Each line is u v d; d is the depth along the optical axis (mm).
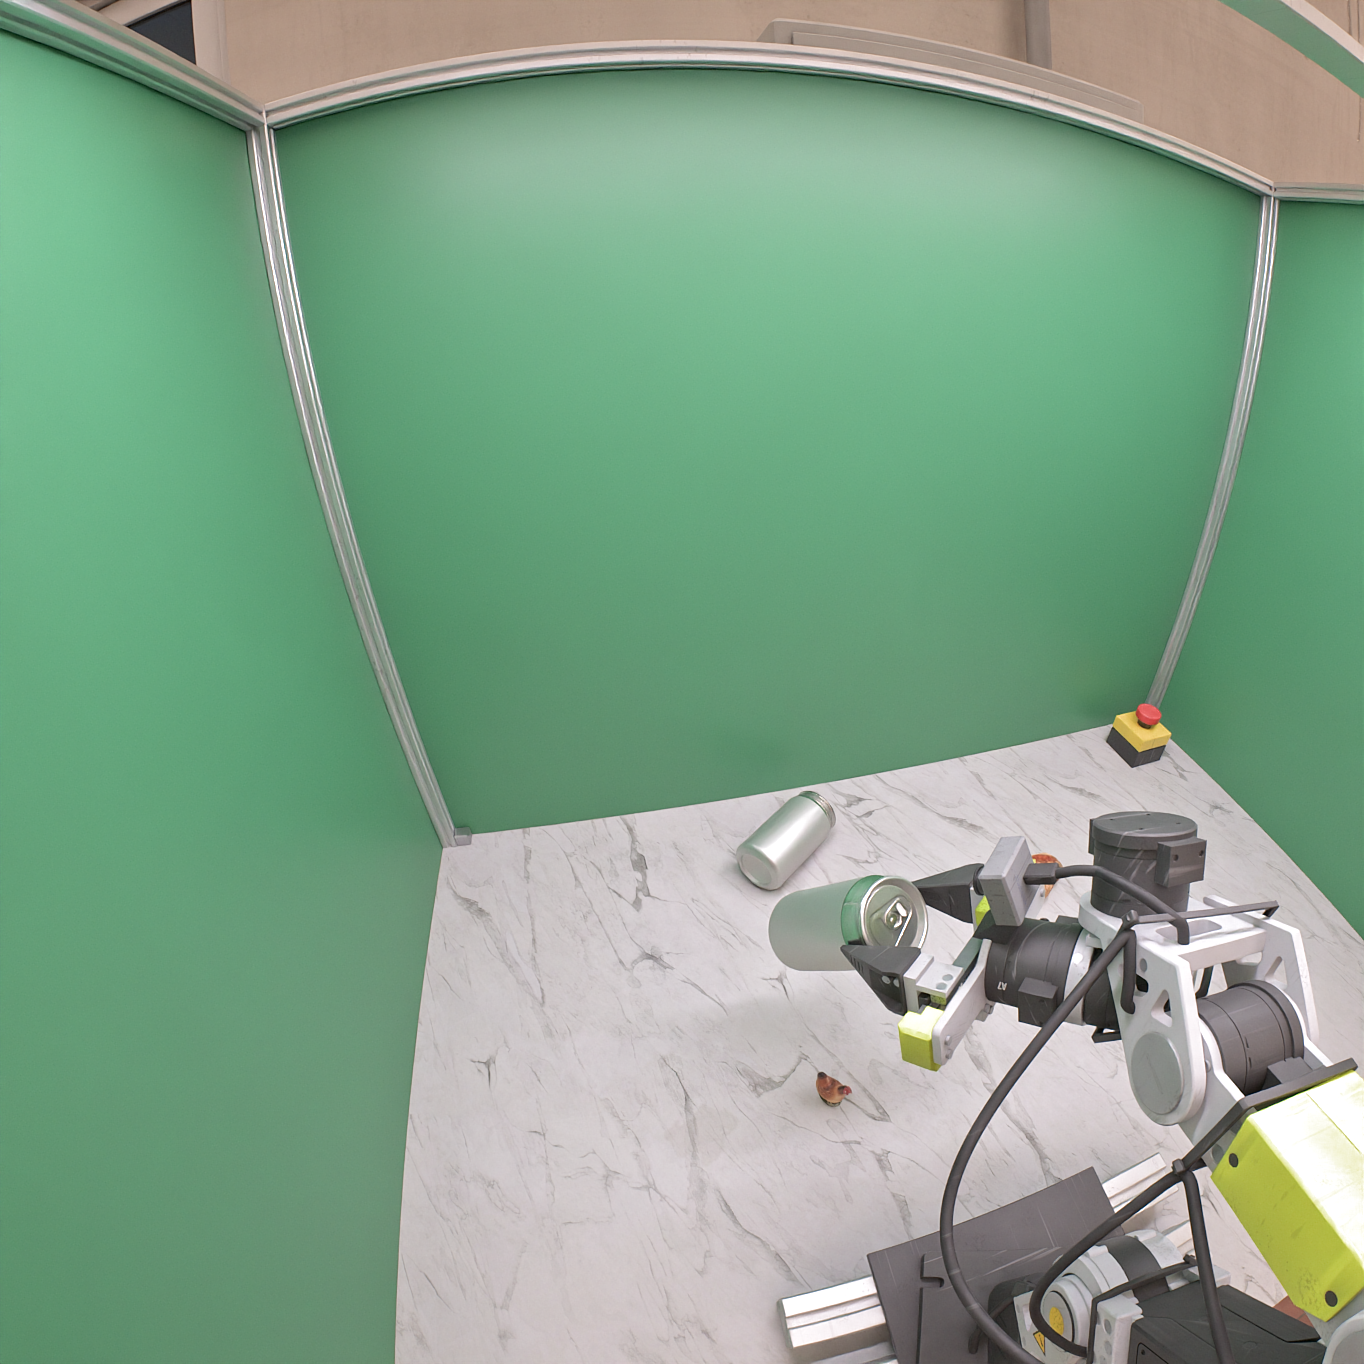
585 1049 549
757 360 534
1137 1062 201
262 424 415
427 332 478
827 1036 542
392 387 498
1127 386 579
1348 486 469
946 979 307
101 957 205
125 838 239
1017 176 447
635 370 526
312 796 455
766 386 549
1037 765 829
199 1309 170
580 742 744
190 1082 237
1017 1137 427
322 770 480
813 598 682
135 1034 211
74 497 220
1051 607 738
